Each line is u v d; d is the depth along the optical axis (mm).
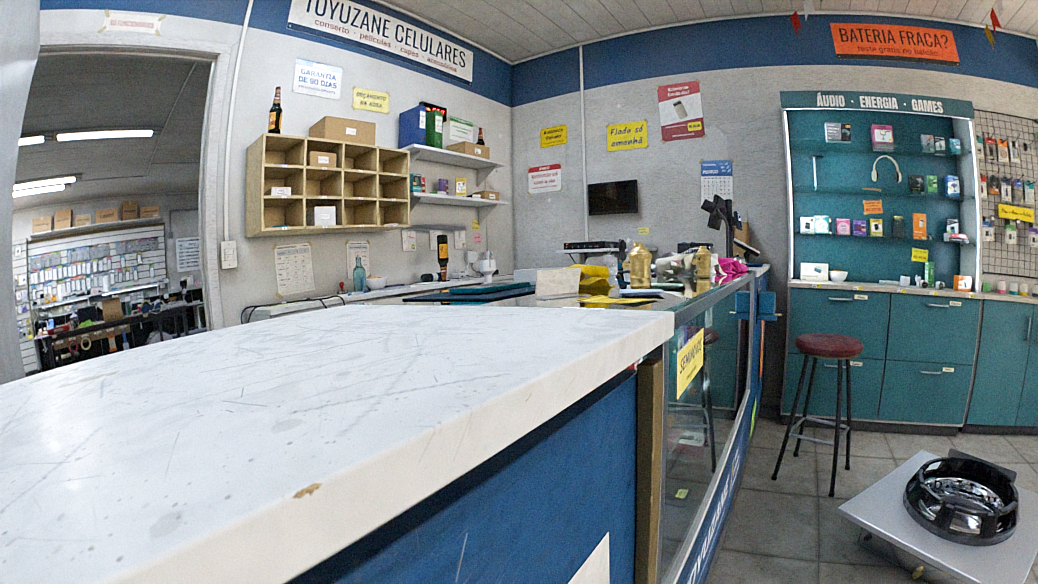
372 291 1929
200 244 1285
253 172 1350
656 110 2648
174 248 4461
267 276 1589
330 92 1717
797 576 1153
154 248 4098
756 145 2415
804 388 2245
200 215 1263
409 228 2358
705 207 1766
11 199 382
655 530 470
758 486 1749
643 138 2731
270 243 1584
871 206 2158
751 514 1545
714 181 2586
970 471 1066
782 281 2522
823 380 2187
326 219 1651
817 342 1596
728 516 1303
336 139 1636
